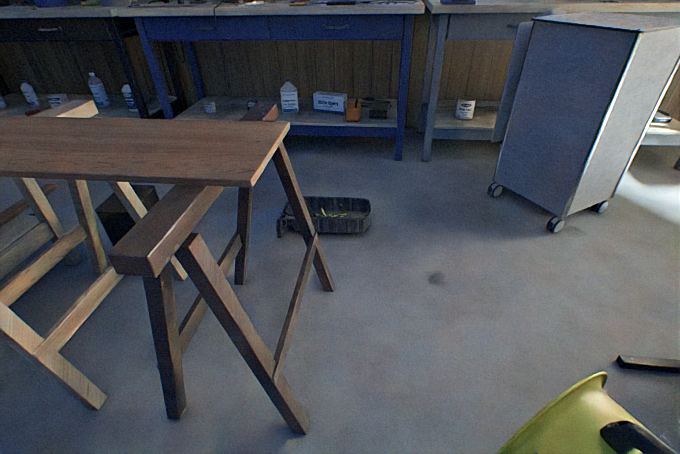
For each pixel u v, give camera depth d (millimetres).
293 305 1040
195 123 958
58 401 1105
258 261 1613
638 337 1250
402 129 2275
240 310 767
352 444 990
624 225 1776
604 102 1383
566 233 1734
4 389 1140
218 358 1217
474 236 1729
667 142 2139
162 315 759
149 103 2734
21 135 913
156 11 1988
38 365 958
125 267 565
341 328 1307
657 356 1189
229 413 1066
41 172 747
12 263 1343
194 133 900
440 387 1118
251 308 1392
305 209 1260
